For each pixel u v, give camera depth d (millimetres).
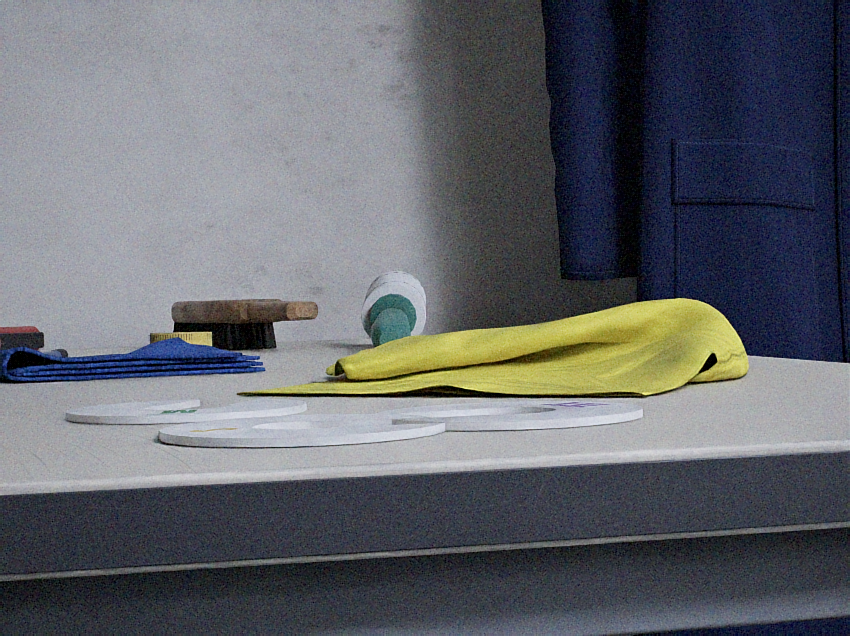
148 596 459
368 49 1683
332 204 1677
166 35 1640
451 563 477
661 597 491
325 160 1675
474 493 452
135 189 1636
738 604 496
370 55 1683
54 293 1620
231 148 1655
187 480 436
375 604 473
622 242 1556
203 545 437
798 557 500
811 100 1586
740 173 1528
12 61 1610
